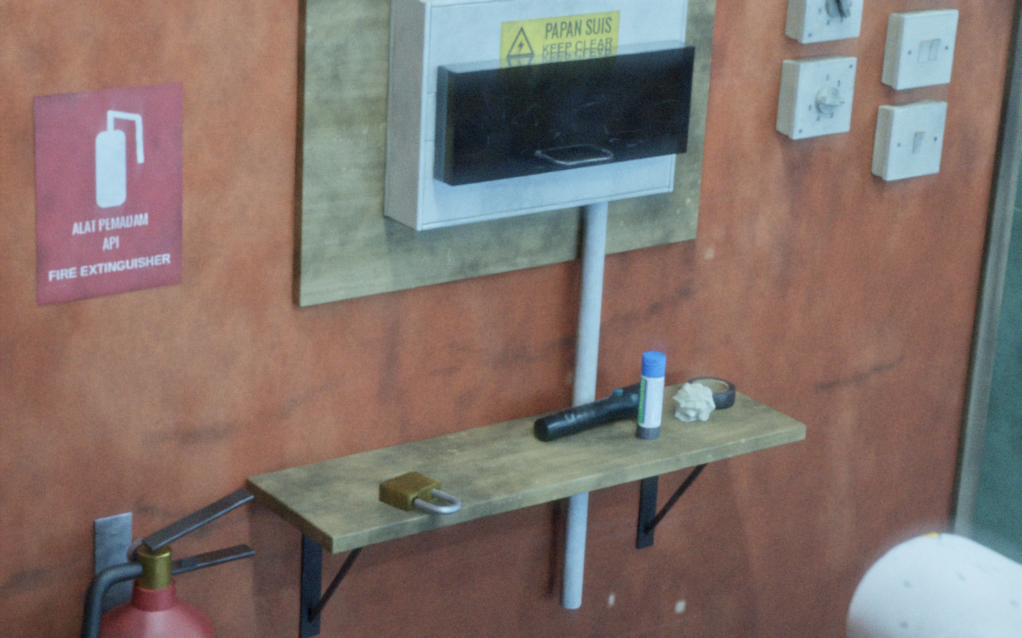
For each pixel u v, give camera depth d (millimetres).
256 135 2258
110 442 2265
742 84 2611
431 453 2455
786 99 2639
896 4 2715
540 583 2659
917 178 2825
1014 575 1119
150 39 2160
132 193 2196
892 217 2820
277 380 2359
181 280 2256
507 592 2633
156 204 2215
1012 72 2851
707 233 2649
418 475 2350
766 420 2595
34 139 2122
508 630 2652
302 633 2471
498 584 2621
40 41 2097
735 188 2653
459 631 2608
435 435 2502
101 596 2190
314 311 2360
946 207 2871
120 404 2259
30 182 2132
